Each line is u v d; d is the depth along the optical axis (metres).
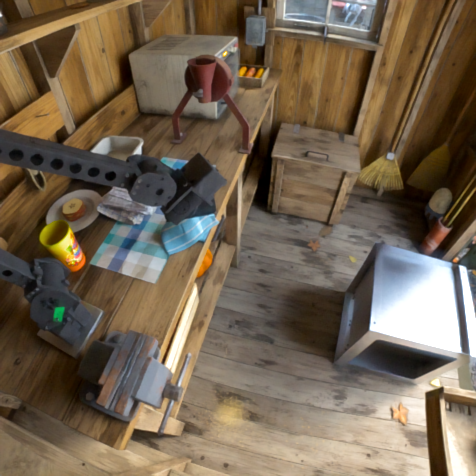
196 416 1.218
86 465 0.430
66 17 0.554
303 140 1.740
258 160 2.080
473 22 1.169
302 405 1.244
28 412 0.778
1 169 0.650
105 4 0.652
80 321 0.586
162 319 0.636
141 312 0.646
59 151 0.346
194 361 1.183
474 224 1.396
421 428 1.128
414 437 1.106
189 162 0.517
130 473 0.480
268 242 1.882
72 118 0.953
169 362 1.047
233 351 1.429
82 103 0.976
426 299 1.109
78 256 0.699
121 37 1.066
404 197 2.113
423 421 1.147
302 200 1.855
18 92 0.705
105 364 0.493
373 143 1.877
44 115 0.705
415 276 1.186
